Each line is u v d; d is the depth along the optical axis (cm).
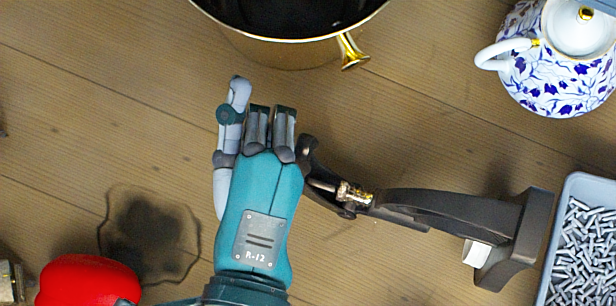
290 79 135.5
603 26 124.8
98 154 133.7
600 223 136.2
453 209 120.1
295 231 134.4
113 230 133.2
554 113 133.4
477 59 126.0
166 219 133.6
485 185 136.1
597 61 127.2
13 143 133.2
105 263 128.4
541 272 134.4
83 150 133.6
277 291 112.1
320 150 135.2
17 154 133.1
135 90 134.4
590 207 136.2
